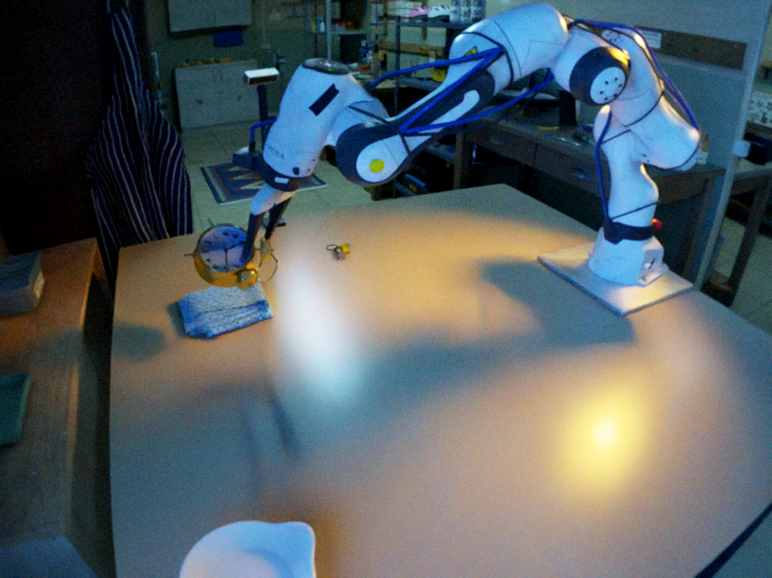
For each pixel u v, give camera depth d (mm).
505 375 816
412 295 1042
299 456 662
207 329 894
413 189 3513
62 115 1152
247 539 529
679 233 2047
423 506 591
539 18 651
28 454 615
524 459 656
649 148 895
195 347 874
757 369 799
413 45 3774
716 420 694
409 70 677
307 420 724
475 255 1209
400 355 864
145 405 735
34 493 556
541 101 2196
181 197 1361
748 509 536
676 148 863
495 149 2335
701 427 684
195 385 783
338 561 521
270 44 6343
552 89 2578
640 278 1069
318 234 1312
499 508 585
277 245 1252
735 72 1576
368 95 719
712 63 1645
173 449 660
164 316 961
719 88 1666
